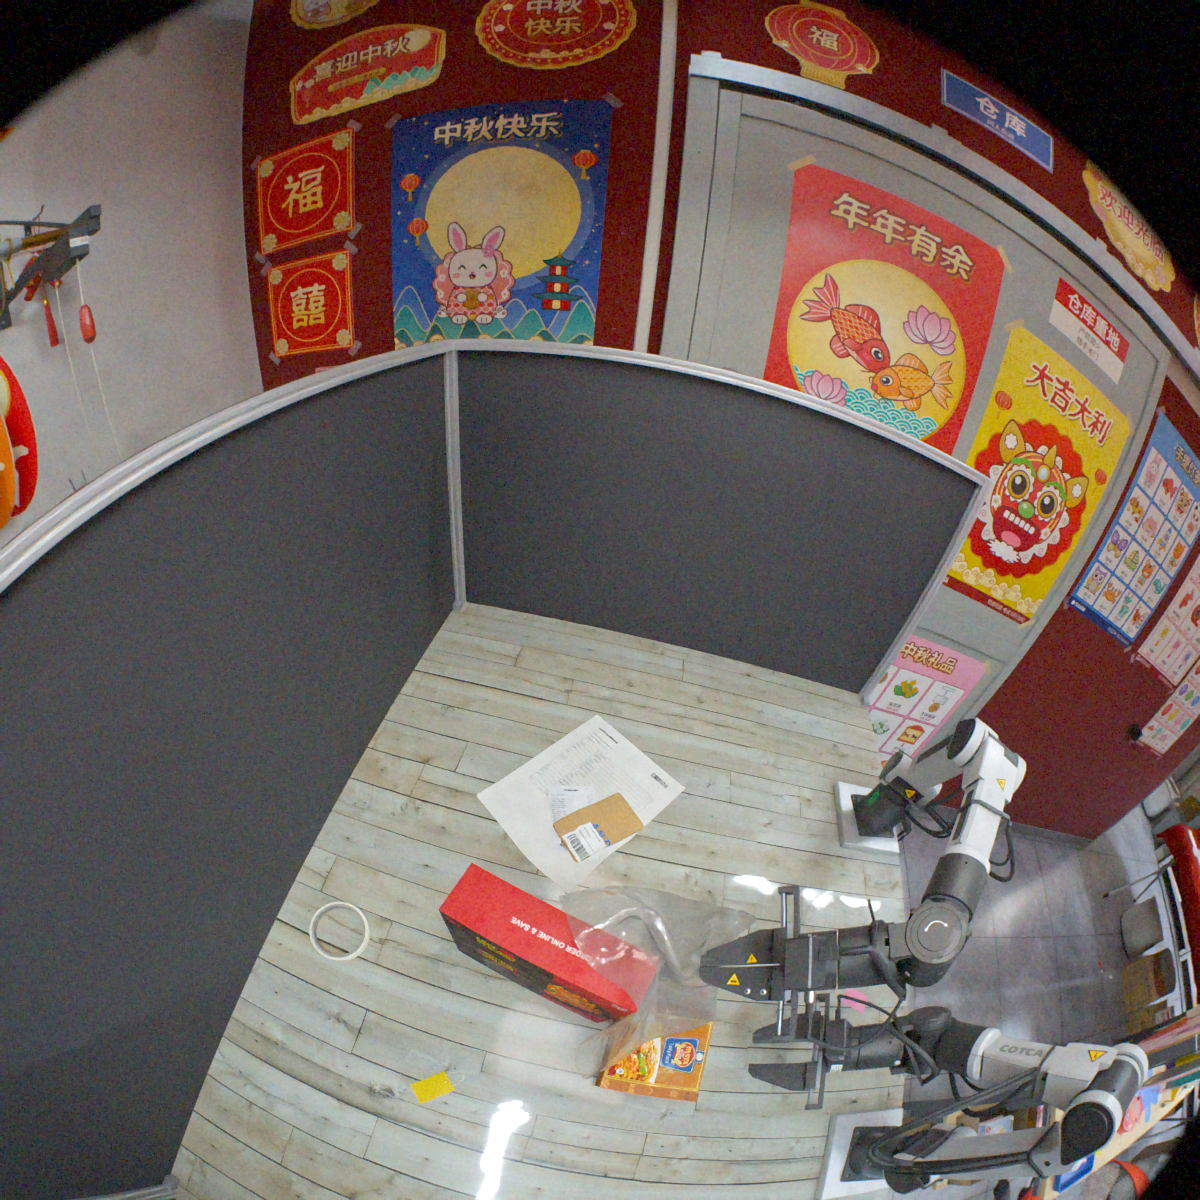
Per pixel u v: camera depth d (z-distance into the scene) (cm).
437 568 92.1
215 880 44.6
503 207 63.3
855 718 89.9
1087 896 120.2
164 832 36.2
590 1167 38.1
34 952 19.5
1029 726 113.7
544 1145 40.3
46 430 50.6
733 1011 52.1
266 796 53.4
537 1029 51.3
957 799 154.1
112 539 24.8
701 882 65.9
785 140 32.6
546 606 104.1
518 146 50.0
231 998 47.5
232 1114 37.3
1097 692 88.5
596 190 56.7
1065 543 65.2
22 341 33.4
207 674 39.7
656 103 35.4
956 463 50.1
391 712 85.9
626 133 43.5
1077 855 138.8
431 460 75.2
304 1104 40.8
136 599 29.0
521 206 62.6
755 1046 48.3
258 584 44.2
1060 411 44.7
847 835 68.7
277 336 95.3
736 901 63.6
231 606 41.0
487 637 100.8
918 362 58.7
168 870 36.9
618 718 87.2
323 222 67.7
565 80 33.7
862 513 66.2
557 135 46.5
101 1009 25.7
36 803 21.4
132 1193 19.5
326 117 41.2
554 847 69.5
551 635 102.1
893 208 34.8
